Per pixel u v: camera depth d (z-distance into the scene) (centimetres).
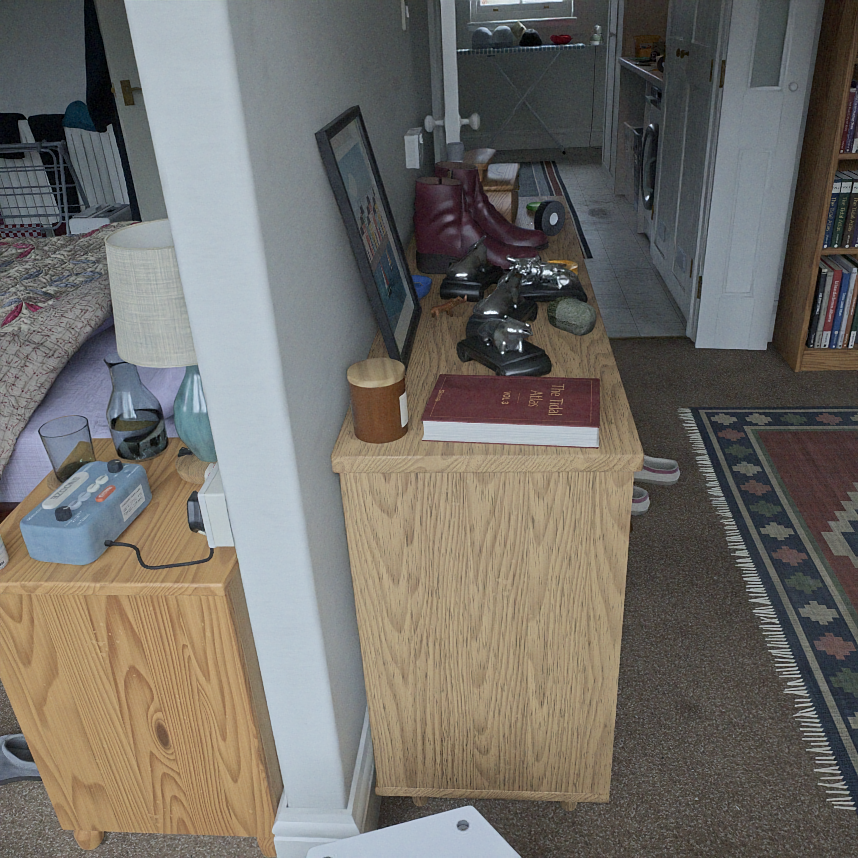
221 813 134.6
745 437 261.2
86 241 265.6
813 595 192.8
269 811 133.4
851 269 287.0
